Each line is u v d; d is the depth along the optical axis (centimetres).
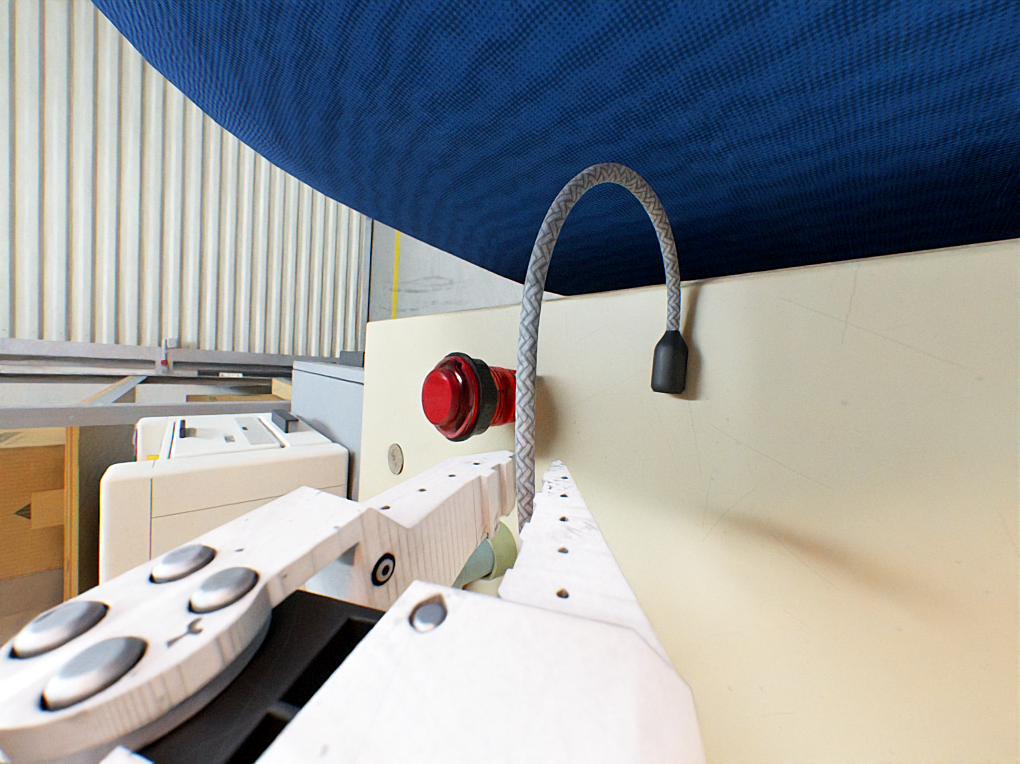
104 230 156.7
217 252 182.2
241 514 40.9
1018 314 8.8
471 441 25.7
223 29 10.0
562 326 19.6
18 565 63.0
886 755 10.4
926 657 9.8
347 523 5.1
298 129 13.8
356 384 49.2
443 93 10.7
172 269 171.5
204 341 182.4
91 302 155.1
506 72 9.7
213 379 141.7
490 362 24.3
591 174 9.8
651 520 15.7
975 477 9.3
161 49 11.8
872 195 12.5
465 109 11.2
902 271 10.3
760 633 12.7
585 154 12.4
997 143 9.7
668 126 10.7
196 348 179.5
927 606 9.8
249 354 192.2
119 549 34.5
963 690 9.4
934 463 9.8
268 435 52.0
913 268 10.1
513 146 12.6
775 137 10.6
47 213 146.1
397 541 6.2
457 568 8.3
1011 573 8.8
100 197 155.3
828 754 11.3
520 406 8.9
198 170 174.9
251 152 188.3
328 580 6.0
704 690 14.0
